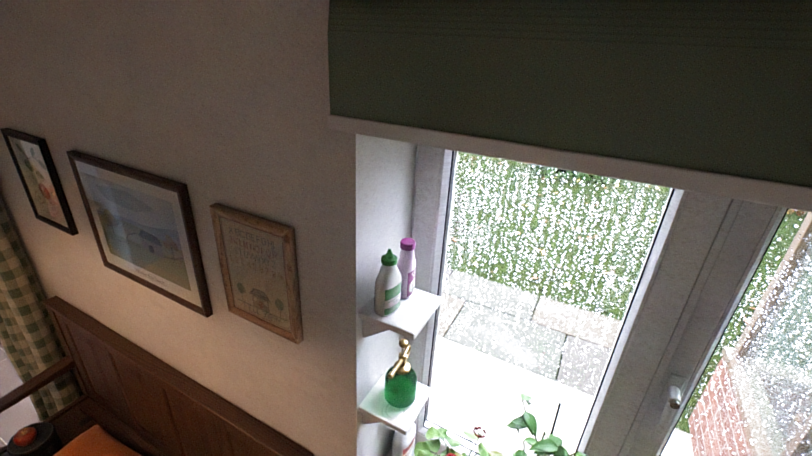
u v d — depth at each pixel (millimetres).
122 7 854
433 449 1072
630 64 434
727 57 394
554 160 502
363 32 572
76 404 1944
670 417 821
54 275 1705
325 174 747
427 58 540
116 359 1591
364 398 1002
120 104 991
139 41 867
